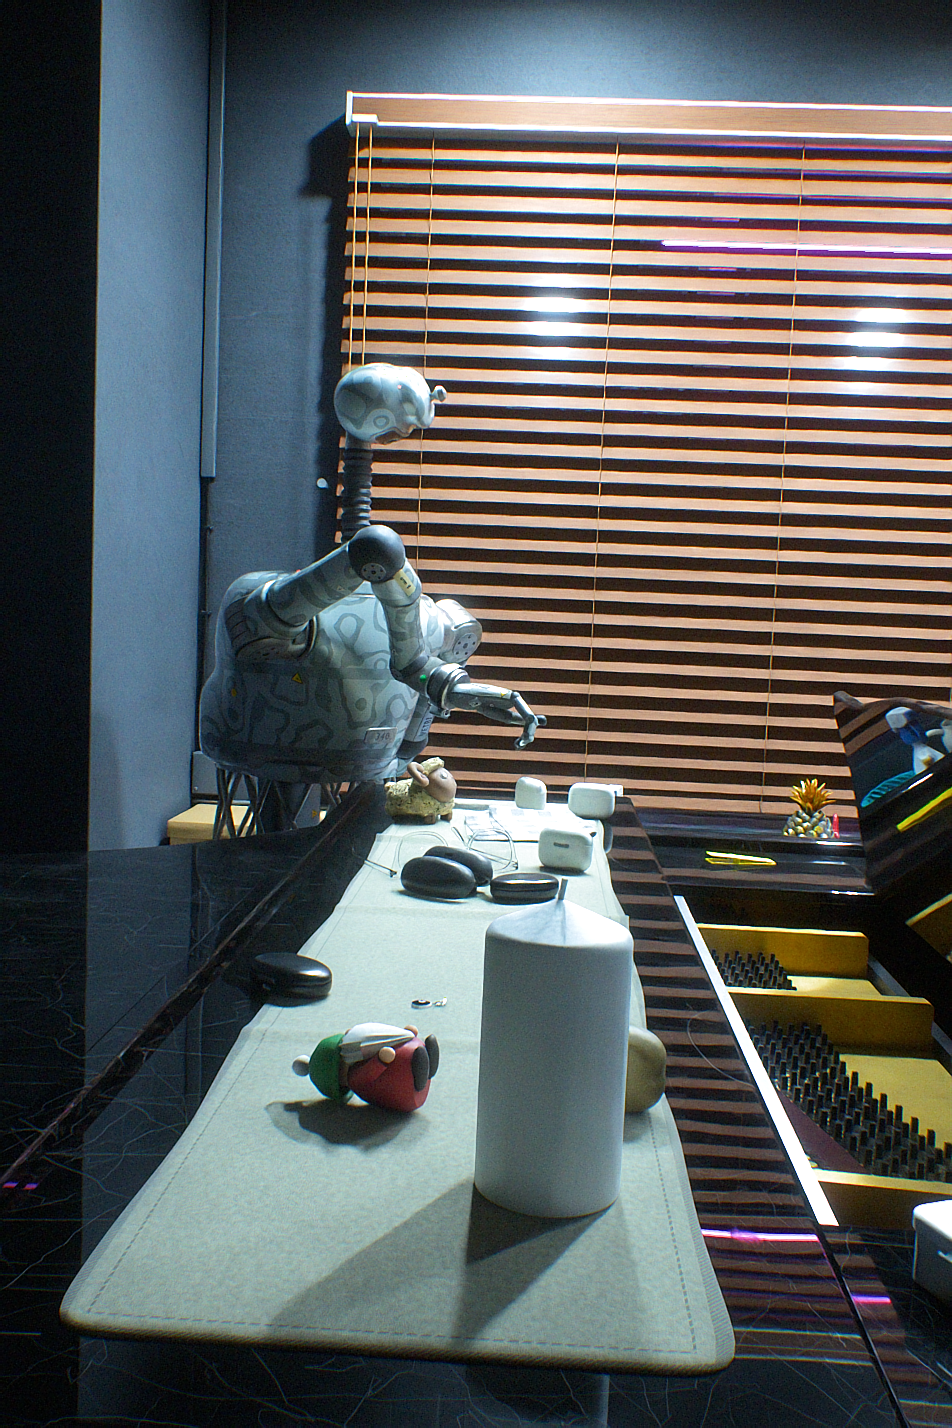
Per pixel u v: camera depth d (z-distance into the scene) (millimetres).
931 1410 557
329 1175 619
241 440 2562
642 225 2447
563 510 2504
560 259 2449
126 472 2118
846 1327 509
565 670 2534
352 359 2500
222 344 2548
